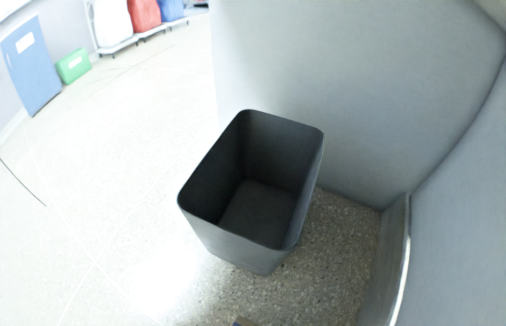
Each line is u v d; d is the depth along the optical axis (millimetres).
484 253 135
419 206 425
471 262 158
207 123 887
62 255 437
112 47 1495
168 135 832
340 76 390
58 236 478
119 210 591
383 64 320
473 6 106
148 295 429
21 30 474
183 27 2186
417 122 356
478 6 96
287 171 587
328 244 557
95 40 1518
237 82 534
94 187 638
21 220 460
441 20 182
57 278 375
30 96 864
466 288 138
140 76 1225
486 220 160
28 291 277
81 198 599
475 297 105
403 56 284
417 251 348
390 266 407
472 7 109
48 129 872
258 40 415
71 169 683
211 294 455
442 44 213
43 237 454
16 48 516
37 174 639
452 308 143
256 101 553
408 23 232
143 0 1474
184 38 1800
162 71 1257
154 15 1724
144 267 481
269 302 448
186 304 429
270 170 615
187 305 428
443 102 287
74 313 319
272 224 595
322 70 401
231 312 426
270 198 653
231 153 509
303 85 452
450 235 252
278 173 610
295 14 334
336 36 331
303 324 404
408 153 421
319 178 656
